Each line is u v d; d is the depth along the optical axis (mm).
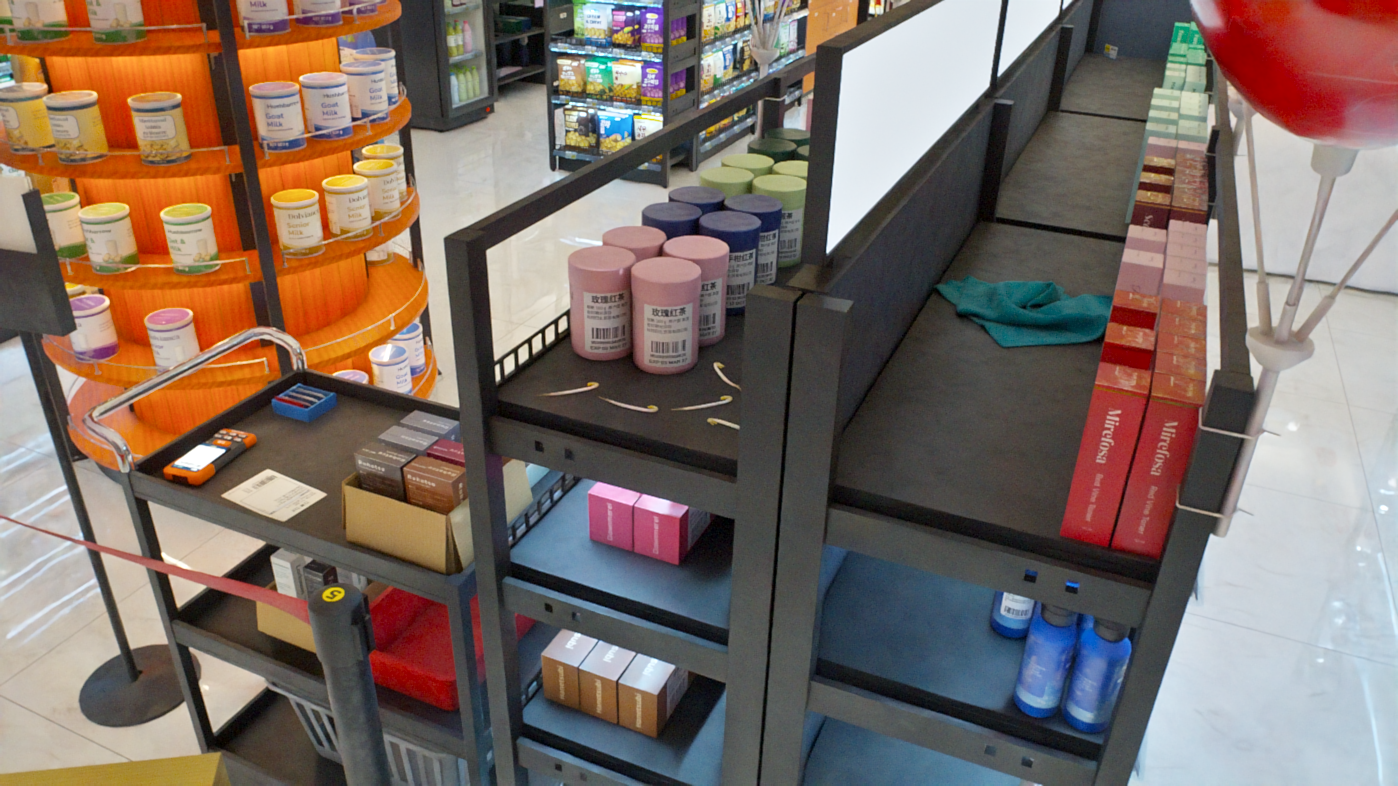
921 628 1253
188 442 1878
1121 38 3454
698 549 1384
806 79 8115
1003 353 1379
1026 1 1956
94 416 1767
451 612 1548
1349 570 3006
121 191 2898
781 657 1182
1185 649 2697
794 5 7585
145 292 3046
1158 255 1249
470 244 1113
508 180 6204
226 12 2537
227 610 2001
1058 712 1135
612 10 5816
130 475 1755
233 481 1805
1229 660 2661
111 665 2532
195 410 3221
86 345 3016
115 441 1736
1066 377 1321
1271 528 3189
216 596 2024
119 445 1738
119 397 1820
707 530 1422
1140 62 3321
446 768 1912
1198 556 919
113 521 3089
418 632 1956
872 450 1152
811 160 959
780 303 986
